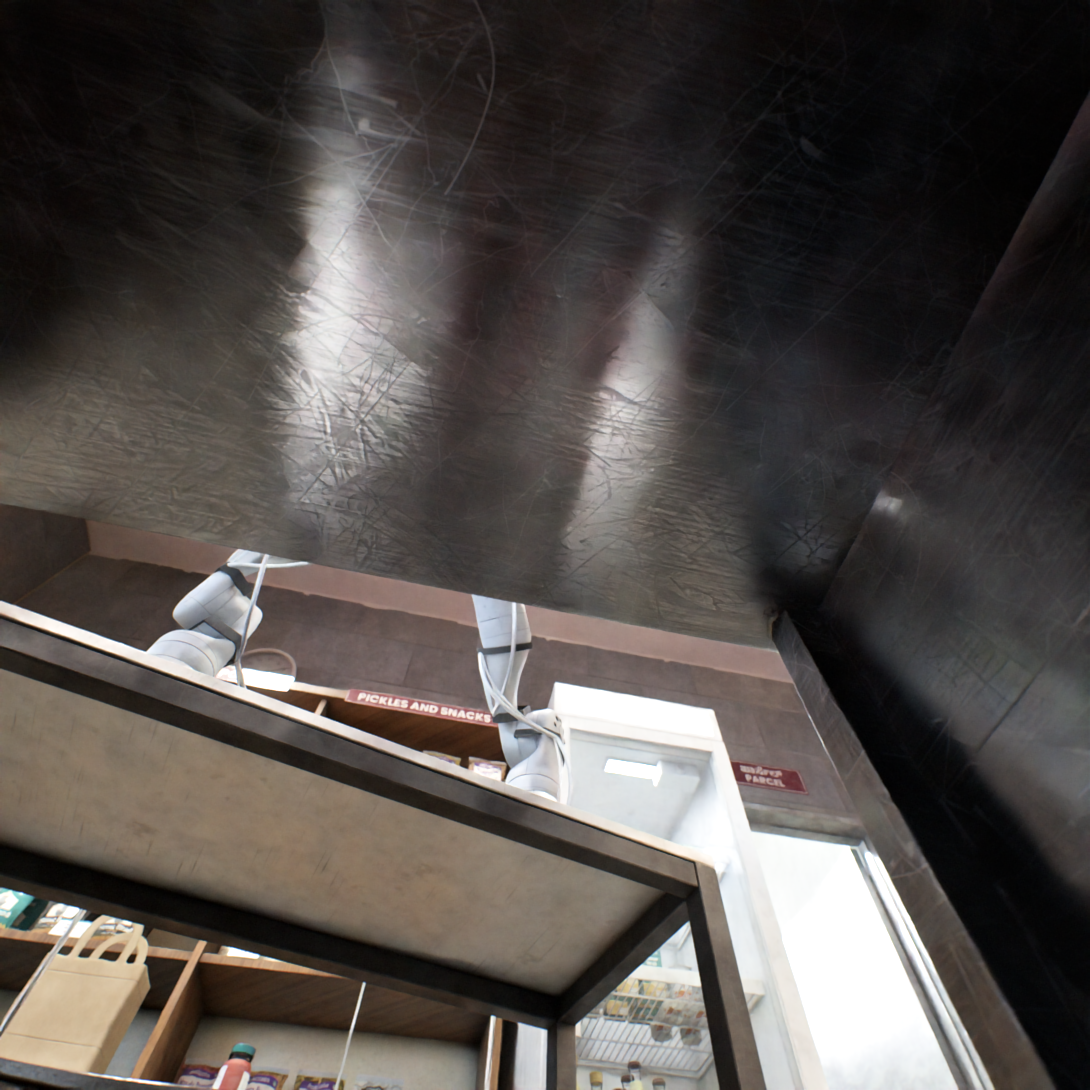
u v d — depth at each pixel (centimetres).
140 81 38.2
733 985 62.4
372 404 47.8
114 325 45.0
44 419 48.3
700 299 44.2
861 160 40.2
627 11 36.6
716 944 65.5
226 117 39.0
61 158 40.1
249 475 50.6
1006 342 42.4
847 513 52.4
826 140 39.7
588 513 52.3
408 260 43.0
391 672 280.1
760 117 39.1
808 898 308.3
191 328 45.1
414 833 71.2
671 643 333.7
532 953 83.2
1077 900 30.2
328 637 290.7
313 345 45.7
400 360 46.2
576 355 46.1
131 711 57.8
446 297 44.1
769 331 45.3
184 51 37.5
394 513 52.3
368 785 62.7
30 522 262.8
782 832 265.8
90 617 266.5
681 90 38.4
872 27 37.0
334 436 49.0
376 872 74.7
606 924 80.0
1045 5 36.6
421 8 36.5
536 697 288.0
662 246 42.6
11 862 70.9
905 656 45.8
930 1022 211.8
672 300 44.3
